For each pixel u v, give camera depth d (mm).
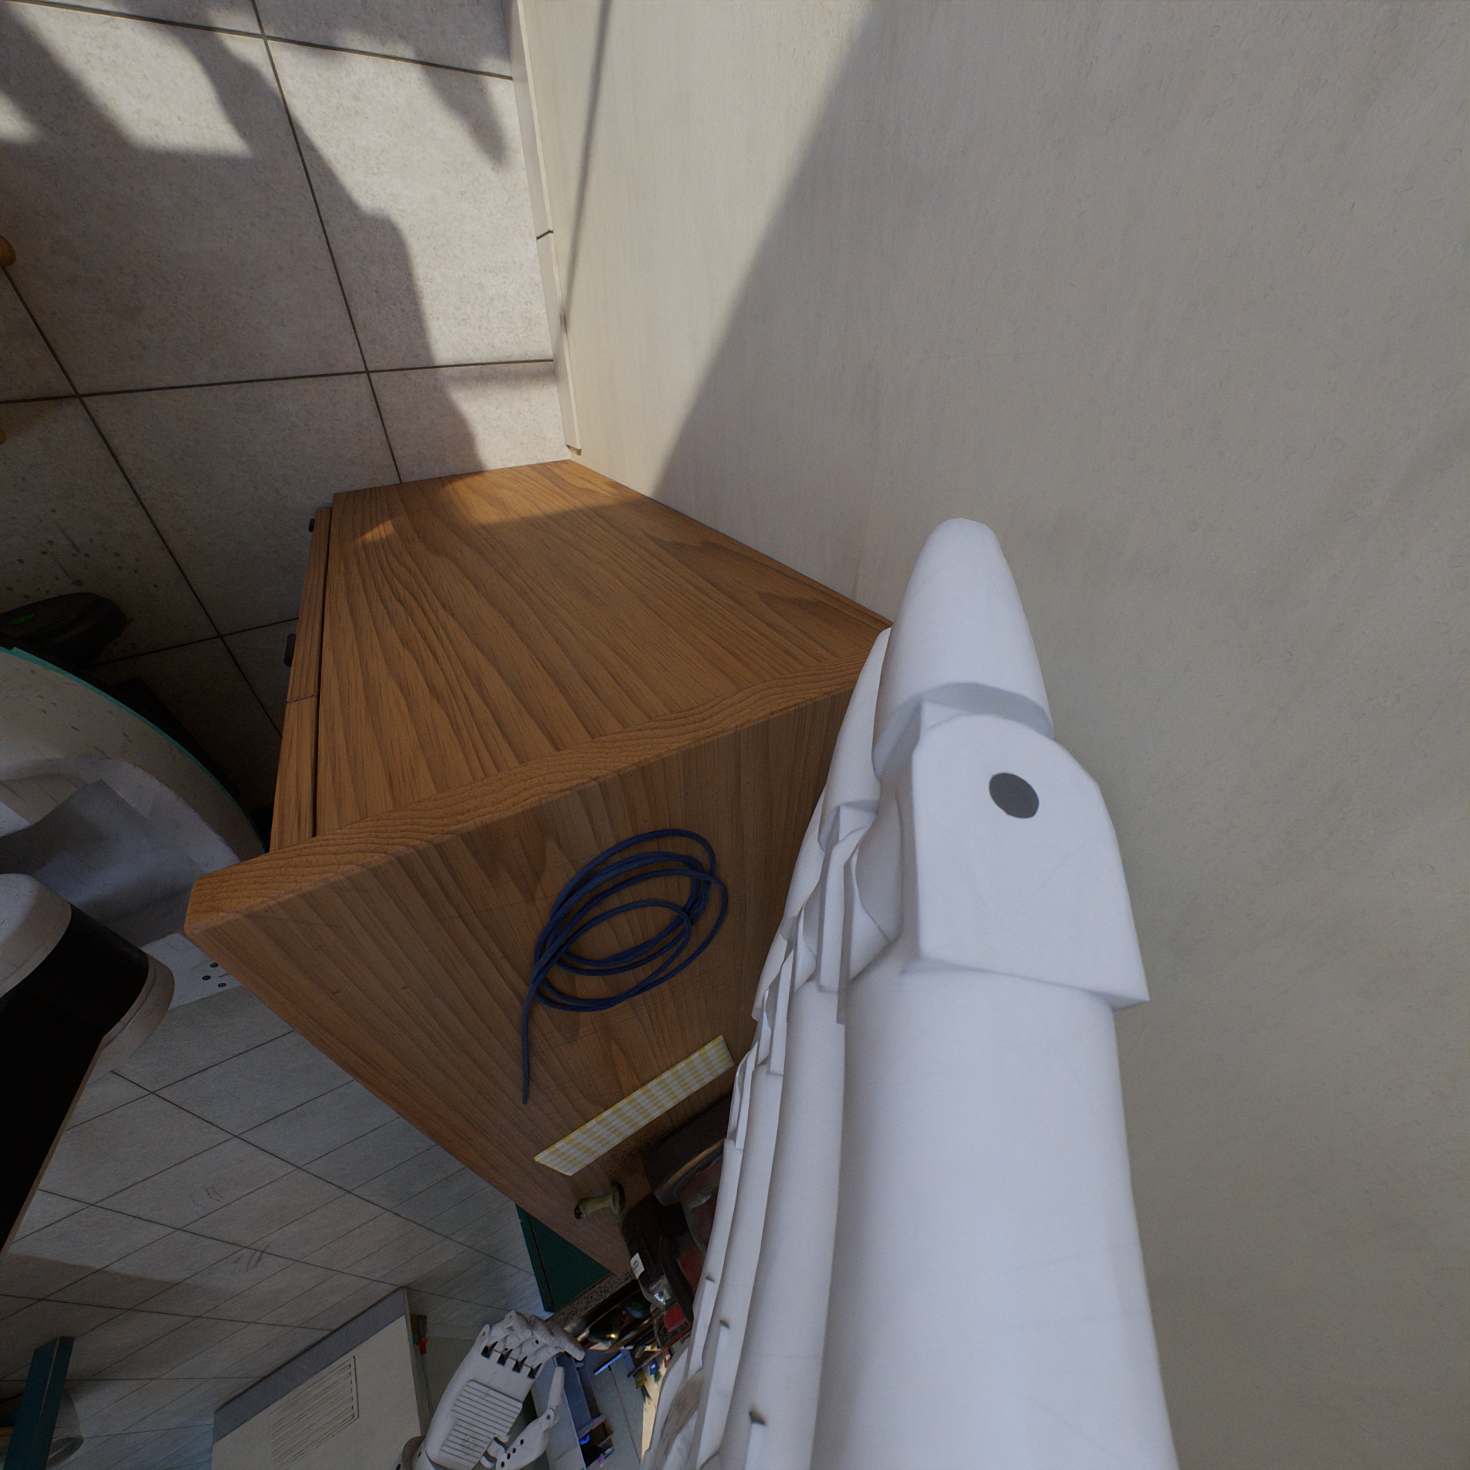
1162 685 271
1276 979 261
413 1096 311
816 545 479
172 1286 1583
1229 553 227
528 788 251
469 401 843
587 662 372
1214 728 255
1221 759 256
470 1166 396
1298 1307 295
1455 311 151
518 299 802
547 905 286
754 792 330
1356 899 222
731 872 364
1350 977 232
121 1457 2001
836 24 288
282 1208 1673
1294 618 214
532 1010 329
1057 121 221
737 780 315
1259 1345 325
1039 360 268
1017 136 236
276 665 888
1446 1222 221
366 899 222
